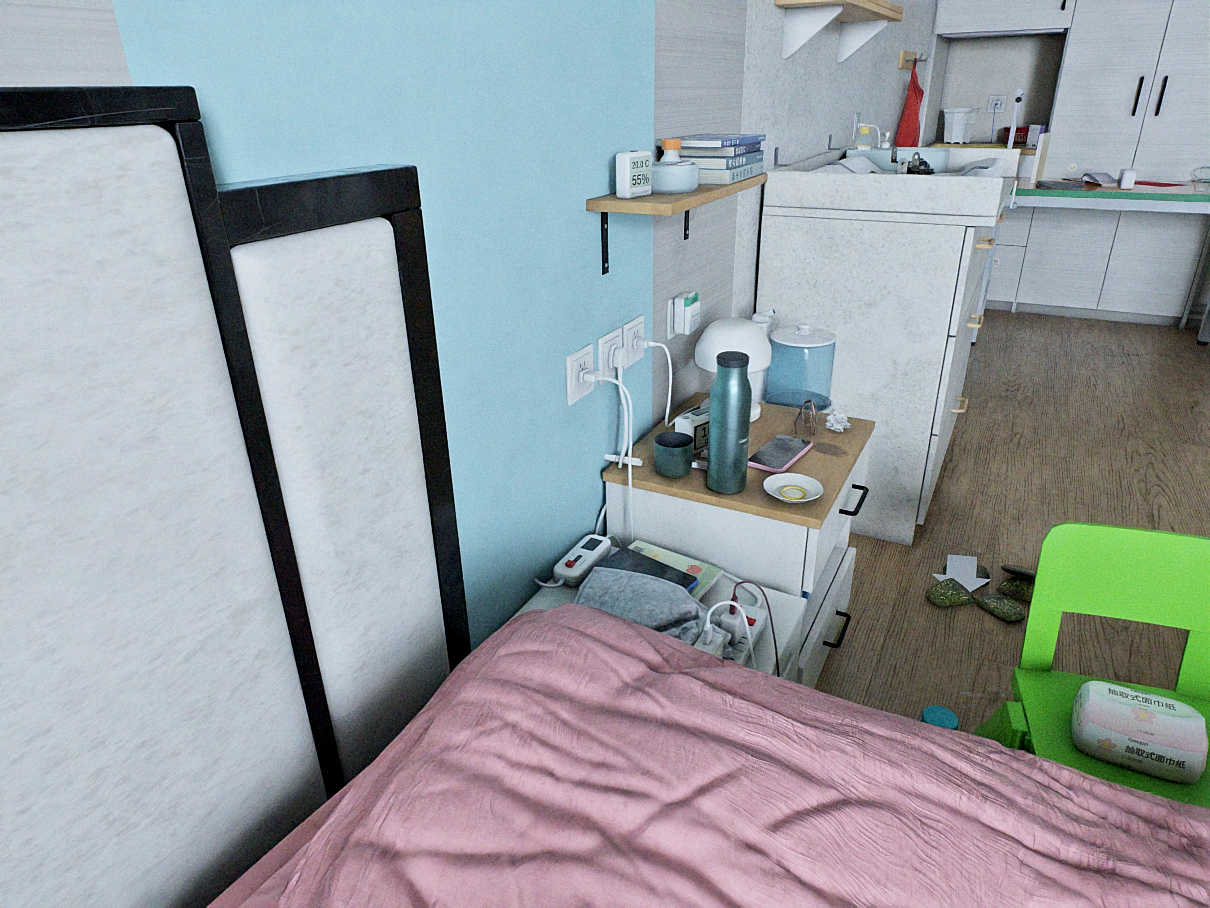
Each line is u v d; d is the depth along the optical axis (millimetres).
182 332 596
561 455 1320
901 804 659
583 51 1155
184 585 635
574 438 1350
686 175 1271
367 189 760
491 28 963
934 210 1798
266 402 698
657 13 1338
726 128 1718
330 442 754
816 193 1907
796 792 633
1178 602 1183
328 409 745
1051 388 3208
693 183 1286
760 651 1139
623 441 1433
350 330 752
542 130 1099
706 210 1701
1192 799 1034
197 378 614
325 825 602
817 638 1469
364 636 849
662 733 660
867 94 2919
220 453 644
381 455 819
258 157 710
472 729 651
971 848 638
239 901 633
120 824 623
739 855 569
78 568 555
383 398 807
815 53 2220
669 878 539
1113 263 3949
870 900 588
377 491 823
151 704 627
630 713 691
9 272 486
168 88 569
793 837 596
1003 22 3792
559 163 1153
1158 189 3284
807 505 1298
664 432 1585
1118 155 3775
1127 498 2357
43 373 513
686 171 1268
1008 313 4254
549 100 1101
